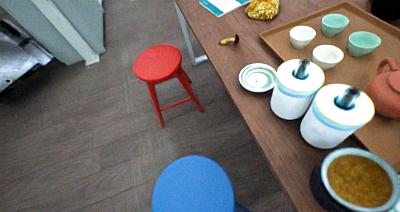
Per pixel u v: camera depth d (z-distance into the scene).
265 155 0.390
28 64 1.568
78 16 1.673
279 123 0.422
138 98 1.536
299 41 0.499
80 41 1.751
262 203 0.960
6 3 1.449
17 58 1.528
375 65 0.457
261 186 1.005
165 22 2.122
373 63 0.461
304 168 0.361
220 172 0.661
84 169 1.260
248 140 1.162
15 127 1.612
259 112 0.447
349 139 0.376
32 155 1.408
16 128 1.603
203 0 0.782
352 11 0.575
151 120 1.386
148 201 1.069
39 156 1.391
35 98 1.785
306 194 0.337
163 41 1.922
